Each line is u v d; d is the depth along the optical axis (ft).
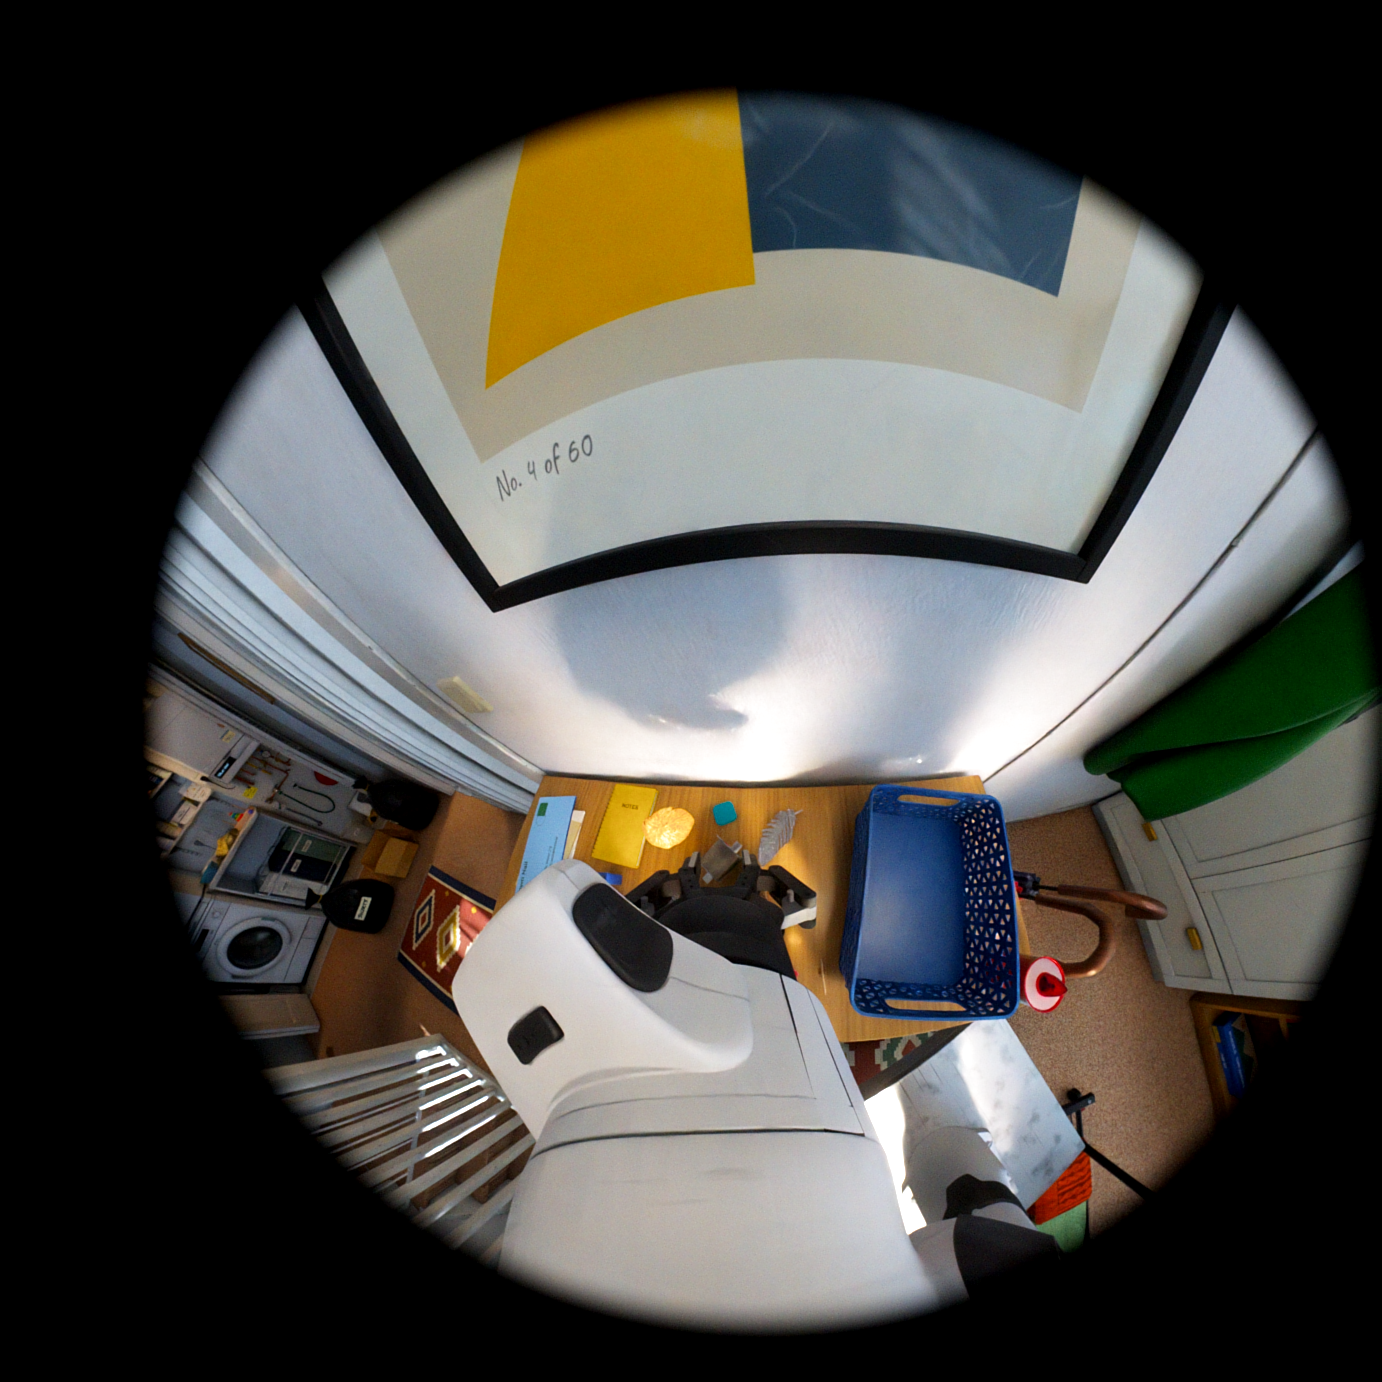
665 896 0.558
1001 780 1.612
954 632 0.634
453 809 4.129
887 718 0.981
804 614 0.631
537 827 1.351
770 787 1.623
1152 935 1.344
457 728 1.148
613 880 1.120
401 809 3.238
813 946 0.954
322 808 2.641
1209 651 0.441
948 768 1.385
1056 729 0.988
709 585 0.572
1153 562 0.320
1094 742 1.148
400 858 2.939
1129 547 0.322
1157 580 0.348
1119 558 0.352
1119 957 1.513
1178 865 1.312
